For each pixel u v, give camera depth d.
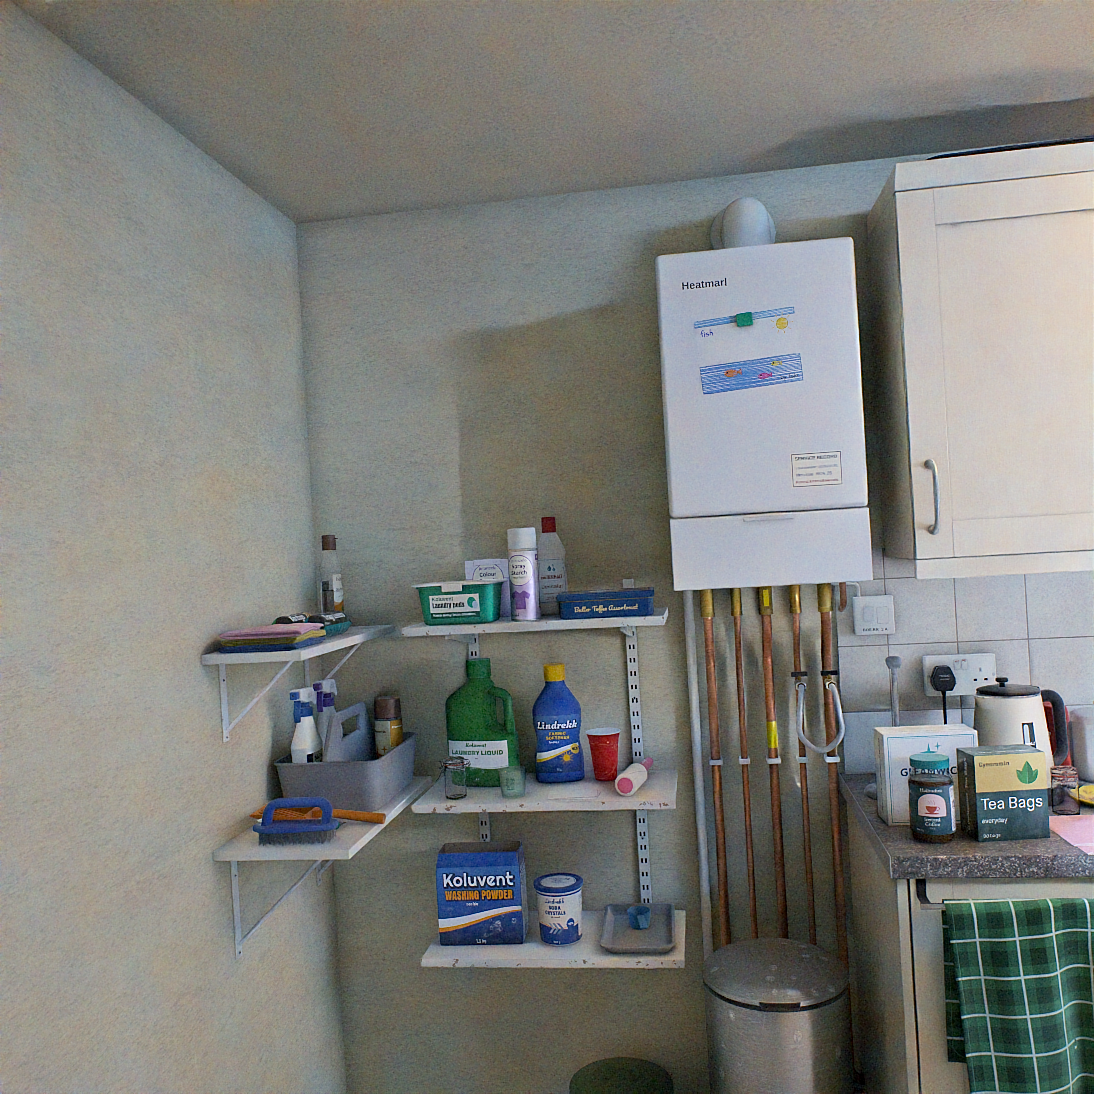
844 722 2.274
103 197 1.645
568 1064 2.389
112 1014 1.543
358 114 1.877
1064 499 1.913
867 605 2.242
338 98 1.807
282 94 1.779
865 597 2.243
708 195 2.314
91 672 1.540
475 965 2.120
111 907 1.556
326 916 2.408
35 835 1.391
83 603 1.530
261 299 2.239
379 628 2.313
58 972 1.423
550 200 2.369
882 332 2.145
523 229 2.379
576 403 2.366
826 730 2.254
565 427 2.370
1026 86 1.924
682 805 2.341
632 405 2.346
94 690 1.545
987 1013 1.629
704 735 2.331
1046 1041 1.604
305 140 1.979
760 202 2.162
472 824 2.416
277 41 1.597
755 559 2.013
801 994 1.880
